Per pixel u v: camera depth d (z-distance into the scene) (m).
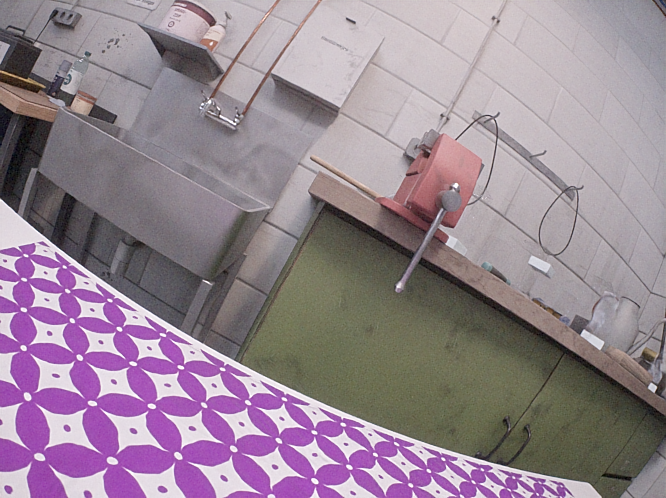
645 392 0.779
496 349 0.755
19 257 0.363
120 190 0.786
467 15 1.234
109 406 0.273
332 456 0.399
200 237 0.816
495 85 1.292
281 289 0.707
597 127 1.335
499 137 1.319
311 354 0.731
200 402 0.369
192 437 0.308
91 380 0.287
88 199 0.786
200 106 1.186
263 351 0.725
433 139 0.609
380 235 0.721
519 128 1.322
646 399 0.786
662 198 1.414
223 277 1.355
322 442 0.420
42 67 1.145
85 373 0.289
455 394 0.767
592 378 0.797
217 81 1.237
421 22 1.235
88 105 1.089
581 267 1.435
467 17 1.236
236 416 0.383
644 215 1.420
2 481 0.117
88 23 1.134
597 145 1.349
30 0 1.045
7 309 0.270
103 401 0.273
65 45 1.141
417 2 1.218
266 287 1.369
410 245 0.657
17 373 0.217
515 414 0.791
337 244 0.699
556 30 1.251
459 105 1.298
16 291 0.306
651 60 1.280
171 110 1.229
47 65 1.147
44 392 0.227
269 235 1.340
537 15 1.237
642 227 1.434
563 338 0.711
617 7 1.224
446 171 0.565
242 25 1.203
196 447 0.297
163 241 0.815
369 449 0.452
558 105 1.312
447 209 0.525
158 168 0.780
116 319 0.414
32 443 0.170
